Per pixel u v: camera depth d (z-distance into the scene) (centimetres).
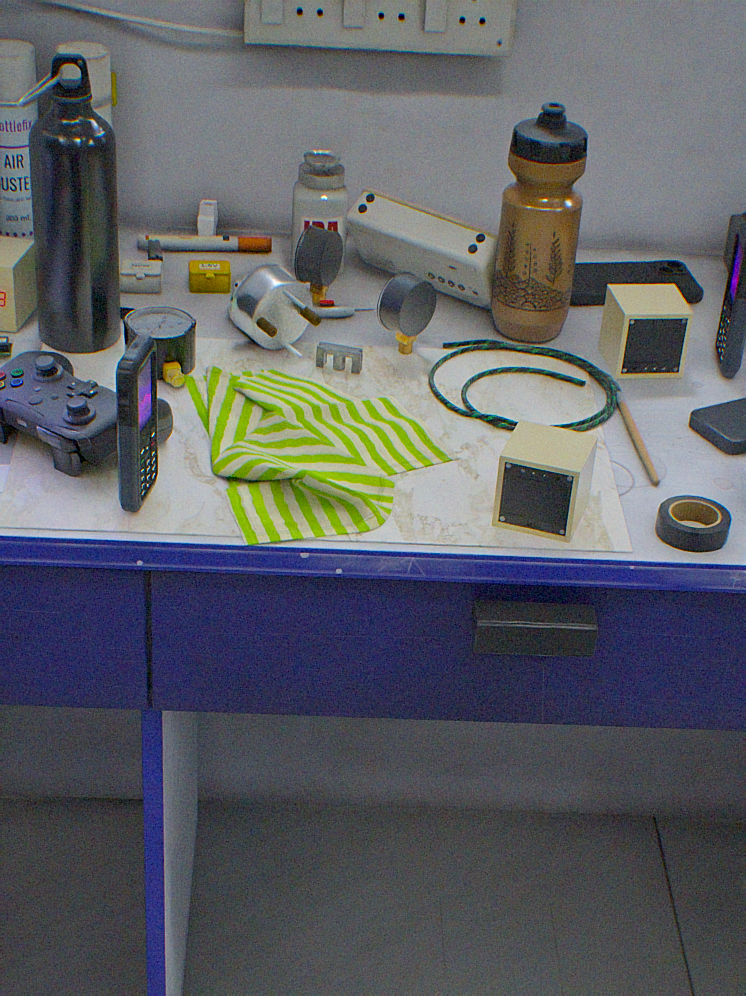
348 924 216.2
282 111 179.5
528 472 139.5
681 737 227.3
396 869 224.4
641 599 143.3
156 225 186.3
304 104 179.1
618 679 148.0
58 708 223.2
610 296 165.2
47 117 152.4
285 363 163.4
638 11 174.2
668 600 143.4
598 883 224.5
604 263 182.3
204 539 139.6
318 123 180.2
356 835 229.0
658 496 148.6
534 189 161.5
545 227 162.2
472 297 174.4
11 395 146.6
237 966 209.6
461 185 184.3
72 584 141.7
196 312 171.1
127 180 183.4
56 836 225.8
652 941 216.9
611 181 184.2
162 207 185.2
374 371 163.1
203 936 213.2
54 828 226.9
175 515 141.8
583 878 225.0
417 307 163.0
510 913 219.3
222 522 141.4
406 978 209.7
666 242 188.2
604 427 157.5
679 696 149.1
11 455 148.0
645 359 164.2
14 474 145.4
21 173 174.8
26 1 172.8
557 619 141.5
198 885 220.0
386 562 140.2
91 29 174.5
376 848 227.2
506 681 147.9
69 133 151.4
